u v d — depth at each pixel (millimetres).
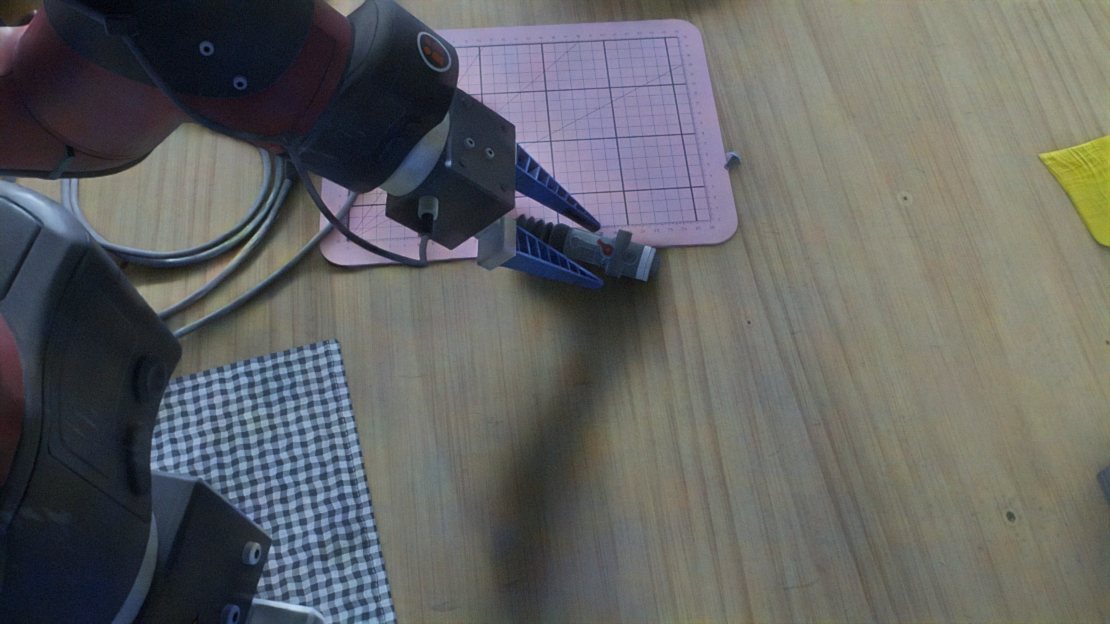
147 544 206
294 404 609
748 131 720
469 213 557
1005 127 726
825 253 670
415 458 594
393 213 556
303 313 640
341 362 623
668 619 552
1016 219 687
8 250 184
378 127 494
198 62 439
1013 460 601
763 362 630
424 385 618
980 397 621
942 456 601
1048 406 619
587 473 592
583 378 622
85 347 191
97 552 187
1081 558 572
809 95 737
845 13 779
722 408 614
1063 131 725
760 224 681
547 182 628
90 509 184
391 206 555
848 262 667
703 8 778
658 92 733
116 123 484
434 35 499
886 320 646
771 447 602
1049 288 660
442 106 492
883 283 660
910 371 629
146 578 223
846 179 701
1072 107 736
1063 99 740
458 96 553
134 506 201
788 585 562
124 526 196
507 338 635
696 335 638
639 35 760
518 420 607
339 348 628
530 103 725
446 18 768
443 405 611
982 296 656
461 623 548
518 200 683
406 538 571
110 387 200
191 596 240
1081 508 587
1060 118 731
